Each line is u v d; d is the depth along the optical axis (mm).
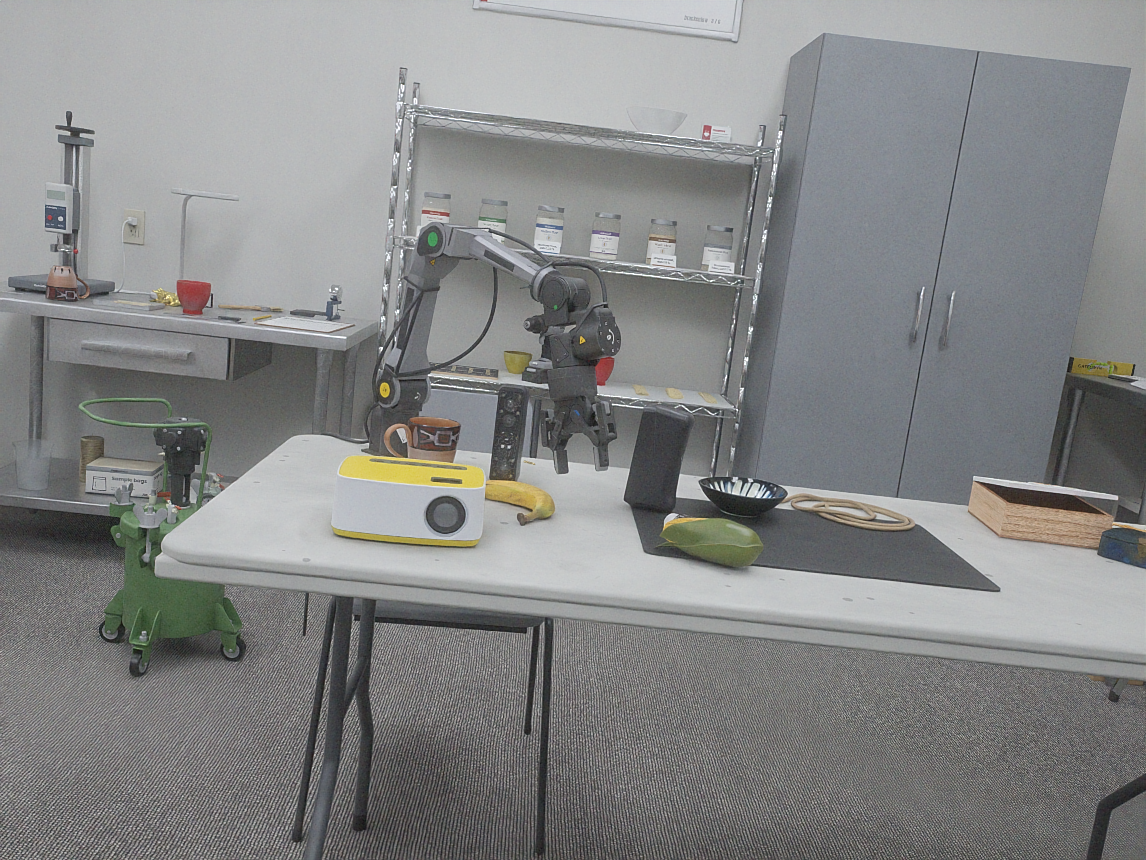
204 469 2595
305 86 3619
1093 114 3222
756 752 2602
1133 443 3904
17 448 3834
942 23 3619
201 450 2671
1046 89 3205
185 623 2672
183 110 3627
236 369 3240
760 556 1560
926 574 1570
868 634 1356
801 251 3281
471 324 3779
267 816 2095
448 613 2021
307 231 3709
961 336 3340
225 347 3178
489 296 3762
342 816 2123
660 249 3537
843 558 1603
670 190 3704
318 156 3662
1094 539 1863
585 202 3707
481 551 1439
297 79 3614
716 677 3028
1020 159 3242
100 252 3710
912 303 3317
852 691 3046
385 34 3592
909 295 3313
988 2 3609
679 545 1502
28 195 3671
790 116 3506
